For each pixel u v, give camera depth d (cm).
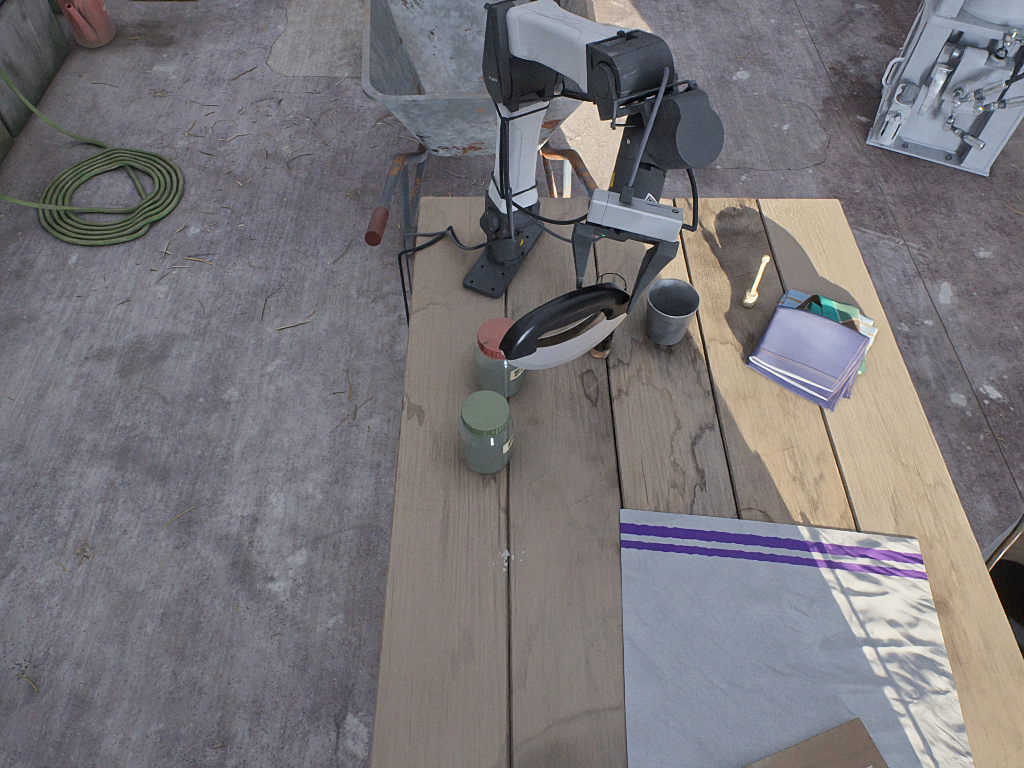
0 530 181.8
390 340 218.9
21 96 252.8
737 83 300.1
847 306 120.6
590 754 84.6
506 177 104.7
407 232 227.2
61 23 316.3
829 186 263.7
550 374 116.0
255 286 230.4
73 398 204.8
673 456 107.7
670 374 116.4
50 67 290.3
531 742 85.2
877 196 261.1
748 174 266.7
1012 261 243.4
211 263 235.4
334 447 197.3
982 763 84.9
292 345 217.1
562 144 274.7
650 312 115.6
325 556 179.5
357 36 314.8
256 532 182.8
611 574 97.1
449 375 115.4
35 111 257.8
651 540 99.8
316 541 181.7
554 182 262.1
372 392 207.9
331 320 223.0
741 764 84.1
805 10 334.8
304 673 163.6
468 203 138.8
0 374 209.0
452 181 261.3
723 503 103.5
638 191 77.8
